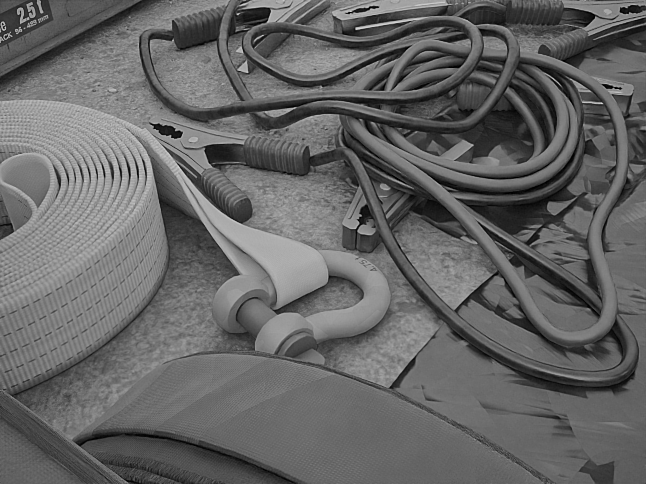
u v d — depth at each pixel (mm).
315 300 620
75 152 643
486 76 783
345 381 243
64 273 537
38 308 533
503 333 586
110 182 613
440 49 778
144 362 580
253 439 228
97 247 555
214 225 622
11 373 549
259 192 725
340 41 913
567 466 499
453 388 550
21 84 889
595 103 786
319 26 964
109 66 912
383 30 932
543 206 691
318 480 215
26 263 546
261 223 692
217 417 239
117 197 597
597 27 884
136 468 236
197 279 643
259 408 238
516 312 601
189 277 645
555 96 744
